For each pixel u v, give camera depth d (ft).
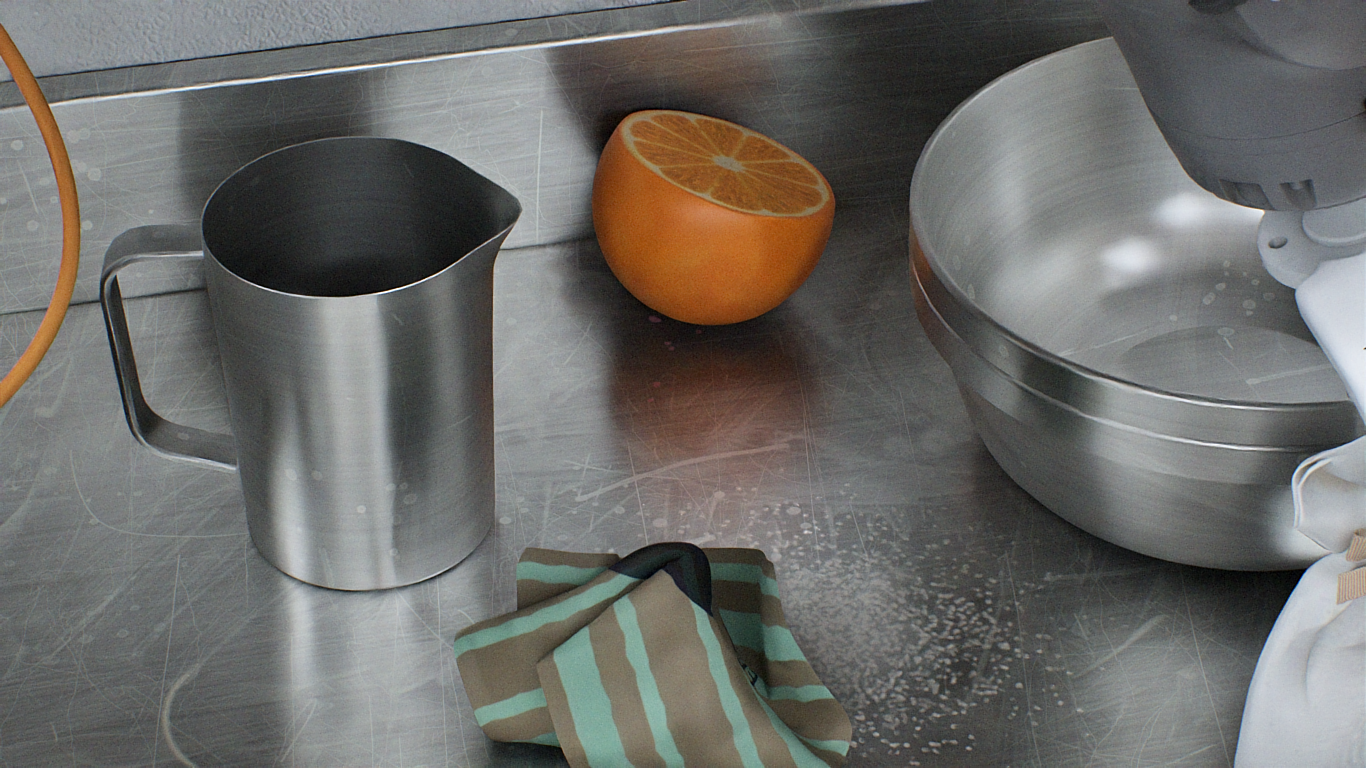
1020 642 4.449
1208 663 4.410
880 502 4.676
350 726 4.353
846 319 5.002
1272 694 4.134
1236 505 4.333
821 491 4.697
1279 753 4.164
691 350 4.952
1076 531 4.620
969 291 4.754
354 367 4.331
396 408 4.384
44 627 4.514
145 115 4.916
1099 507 4.438
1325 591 4.079
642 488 4.711
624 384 4.893
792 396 4.863
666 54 5.021
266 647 4.474
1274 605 4.495
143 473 4.760
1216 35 3.527
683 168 4.848
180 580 4.581
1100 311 4.876
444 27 5.058
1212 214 4.956
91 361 4.963
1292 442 4.228
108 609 4.539
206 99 4.921
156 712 4.382
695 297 4.842
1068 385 4.287
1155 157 4.932
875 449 4.766
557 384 4.897
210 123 4.943
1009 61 5.137
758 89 5.082
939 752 4.293
